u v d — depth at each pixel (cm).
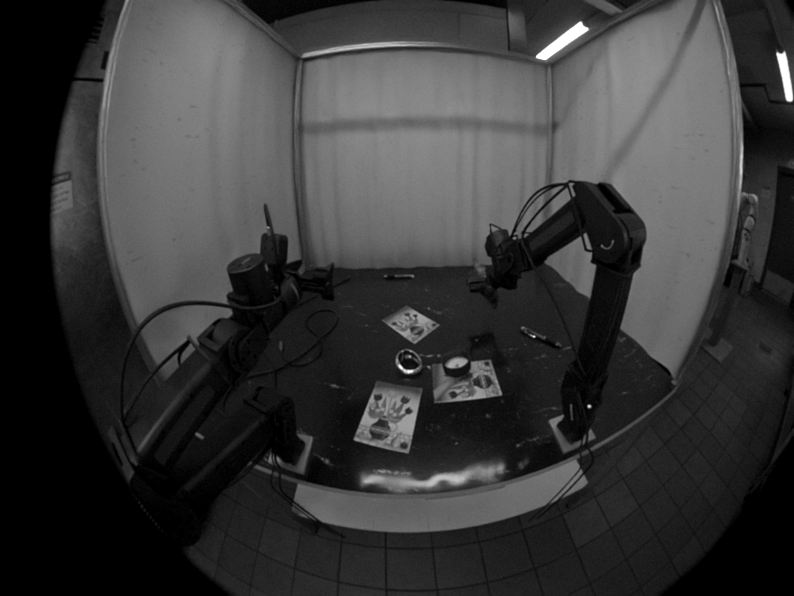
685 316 36.5
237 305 21.6
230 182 50.5
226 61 39.1
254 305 24.3
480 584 26.8
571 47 74.4
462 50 92.6
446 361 51.7
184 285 30.7
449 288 93.5
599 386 29.9
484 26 113.9
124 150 11.9
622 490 50.6
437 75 94.0
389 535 48.7
